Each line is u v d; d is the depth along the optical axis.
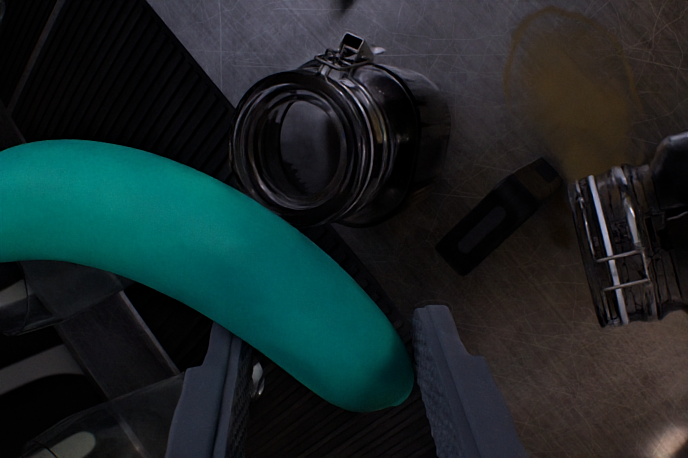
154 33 0.540
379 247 0.476
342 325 0.174
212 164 0.539
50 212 0.157
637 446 0.402
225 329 0.185
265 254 0.165
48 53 0.627
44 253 0.164
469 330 0.452
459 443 0.139
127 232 0.158
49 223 0.158
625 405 0.402
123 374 0.576
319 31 0.464
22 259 0.168
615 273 0.284
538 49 0.387
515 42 0.393
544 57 0.386
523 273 0.423
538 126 0.398
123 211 0.157
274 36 0.484
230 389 0.158
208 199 0.163
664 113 0.355
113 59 0.573
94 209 0.157
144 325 0.631
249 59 0.500
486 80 0.409
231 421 0.148
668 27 0.343
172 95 0.544
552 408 0.430
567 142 0.390
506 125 0.409
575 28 0.372
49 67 0.630
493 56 0.403
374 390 0.184
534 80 0.392
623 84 0.364
